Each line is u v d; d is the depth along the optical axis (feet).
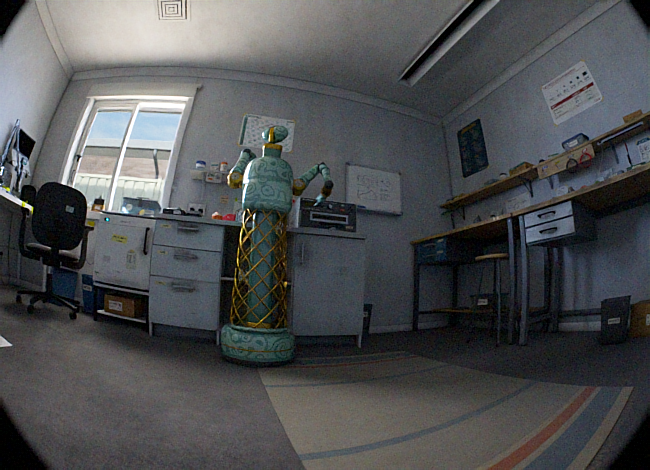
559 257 5.496
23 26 2.256
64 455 0.581
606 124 4.037
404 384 3.365
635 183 2.678
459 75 8.056
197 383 2.892
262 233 4.538
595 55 3.793
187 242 5.419
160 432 1.509
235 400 2.598
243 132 8.358
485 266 8.317
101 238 5.035
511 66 6.922
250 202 4.552
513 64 6.804
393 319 8.619
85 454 0.748
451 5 5.290
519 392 2.335
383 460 1.514
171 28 6.052
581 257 4.908
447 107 9.985
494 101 8.122
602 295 4.078
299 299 5.896
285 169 4.871
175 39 6.547
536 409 1.766
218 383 3.050
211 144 7.981
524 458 1.060
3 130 3.374
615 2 2.106
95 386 1.821
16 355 1.317
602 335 2.923
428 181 10.101
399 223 9.350
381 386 3.341
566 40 4.641
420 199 9.816
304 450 1.681
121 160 7.379
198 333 5.301
